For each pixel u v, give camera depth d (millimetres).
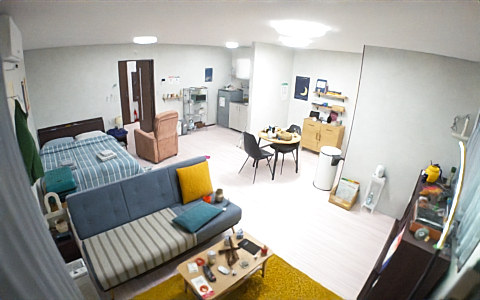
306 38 3046
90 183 3076
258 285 2050
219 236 2713
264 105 5054
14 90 1987
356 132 3186
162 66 5424
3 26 790
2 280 342
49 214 2169
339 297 1842
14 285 364
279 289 1986
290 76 5401
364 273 2104
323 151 3584
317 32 1982
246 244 2079
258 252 1995
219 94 6724
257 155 3794
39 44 2864
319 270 2202
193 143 5637
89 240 1956
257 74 4599
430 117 2337
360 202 3351
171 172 2612
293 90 5532
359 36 2155
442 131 2251
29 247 609
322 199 3494
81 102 4398
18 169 855
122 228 2173
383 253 1801
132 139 5779
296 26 1936
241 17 1905
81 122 4505
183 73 5887
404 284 1415
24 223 705
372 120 2958
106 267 1694
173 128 4526
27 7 1001
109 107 4865
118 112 5050
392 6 960
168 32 3063
